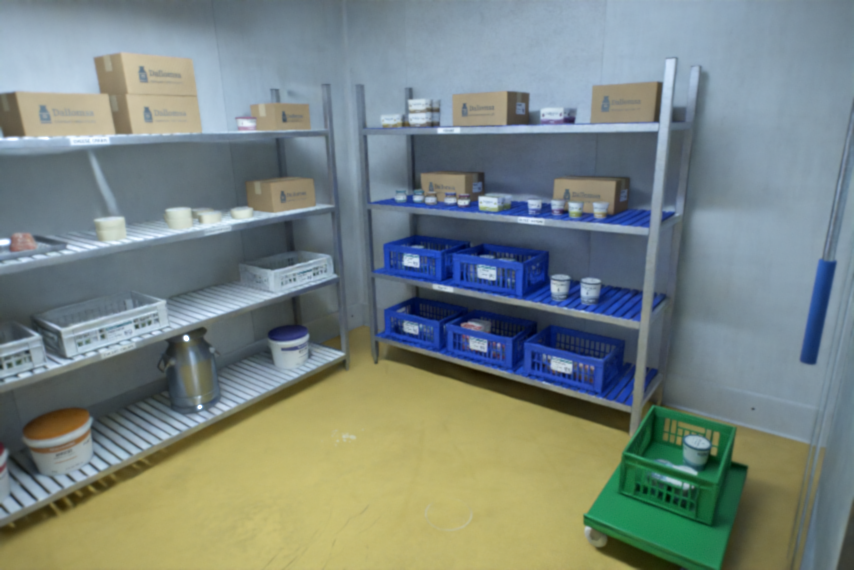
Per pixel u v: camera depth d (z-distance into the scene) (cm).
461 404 281.7
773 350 242.9
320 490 217.5
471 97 254.4
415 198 292.8
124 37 242.1
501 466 230.0
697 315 258.6
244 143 299.0
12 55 211.1
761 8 215.1
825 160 215.0
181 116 225.7
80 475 211.1
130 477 228.7
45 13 217.5
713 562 160.4
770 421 249.3
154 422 248.3
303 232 342.8
